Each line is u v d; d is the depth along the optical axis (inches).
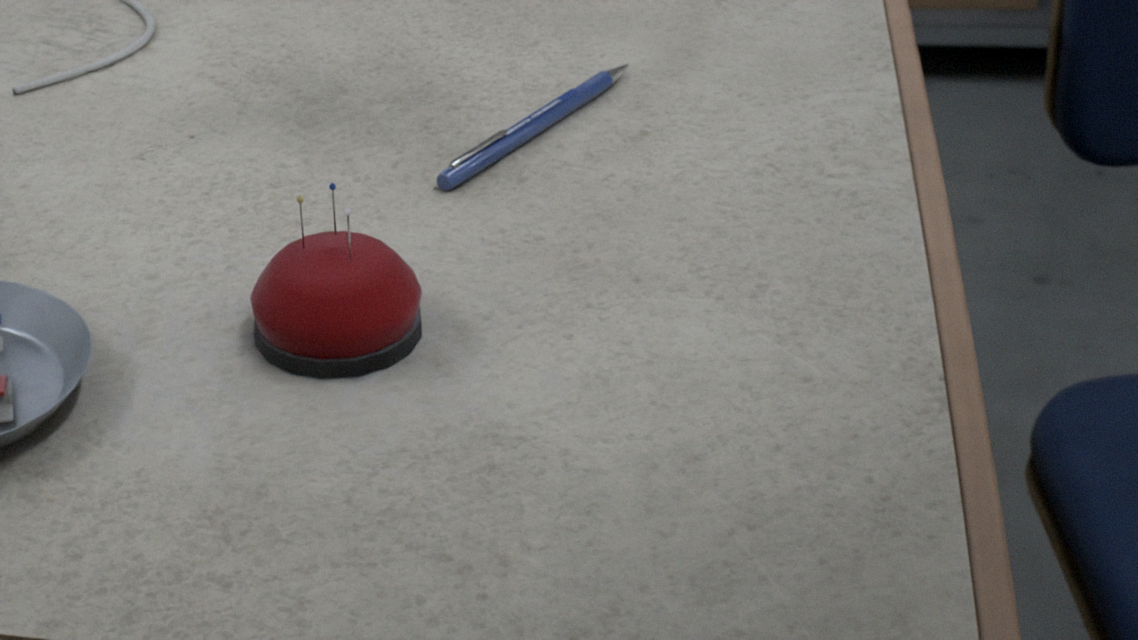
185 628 22.90
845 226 30.76
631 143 34.06
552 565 23.54
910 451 25.01
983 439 25.10
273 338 28.05
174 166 34.45
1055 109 48.93
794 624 22.06
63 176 34.35
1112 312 89.02
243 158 34.57
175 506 25.23
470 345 28.41
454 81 36.96
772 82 35.93
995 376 85.18
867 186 31.93
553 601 22.90
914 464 24.74
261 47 39.05
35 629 23.01
